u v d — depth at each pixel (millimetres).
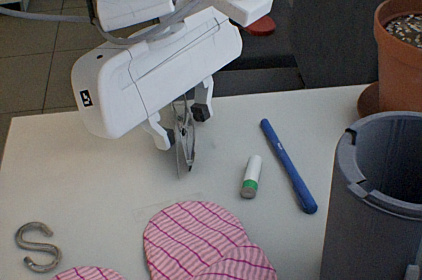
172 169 616
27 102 2077
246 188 571
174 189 592
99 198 583
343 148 423
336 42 944
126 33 2464
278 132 661
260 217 559
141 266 514
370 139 451
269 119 681
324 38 1003
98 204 576
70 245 534
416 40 596
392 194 492
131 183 600
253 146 643
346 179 398
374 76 799
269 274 482
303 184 578
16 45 2417
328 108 696
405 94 595
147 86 583
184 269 502
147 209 570
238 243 522
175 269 502
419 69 565
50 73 2229
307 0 1115
